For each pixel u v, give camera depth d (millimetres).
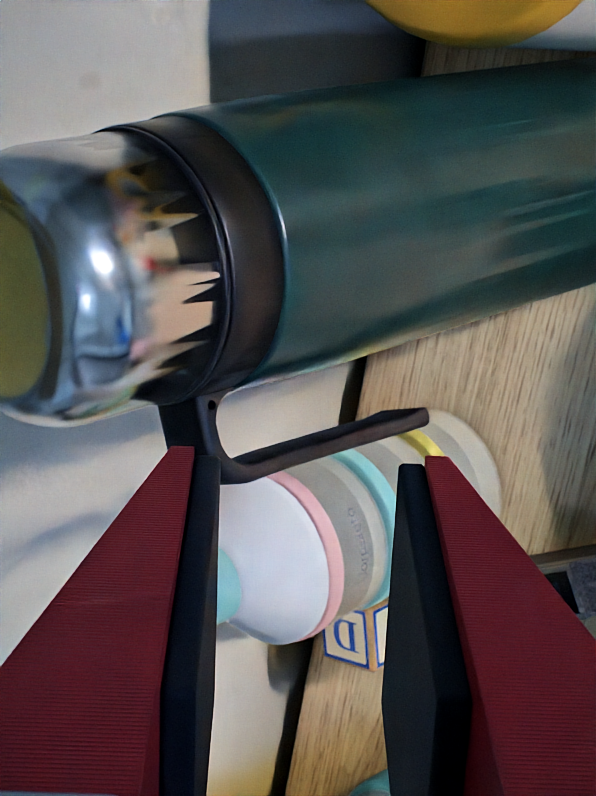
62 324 361
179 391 403
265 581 576
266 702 795
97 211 363
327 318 418
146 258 367
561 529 647
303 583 577
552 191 484
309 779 805
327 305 415
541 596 90
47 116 521
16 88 506
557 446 638
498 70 514
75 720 75
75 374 367
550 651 84
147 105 553
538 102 496
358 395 738
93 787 69
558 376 630
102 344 364
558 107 501
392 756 107
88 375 368
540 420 641
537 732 76
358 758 773
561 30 462
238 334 395
